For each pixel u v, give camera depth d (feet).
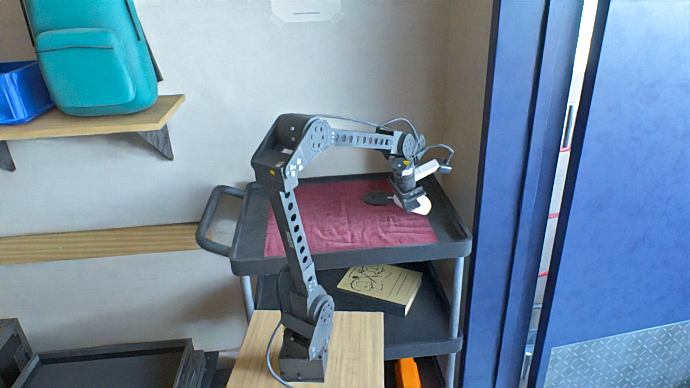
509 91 3.790
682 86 3.779
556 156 4.091
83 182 5.157
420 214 4.588
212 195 4.724
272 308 5.122
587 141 3.819
